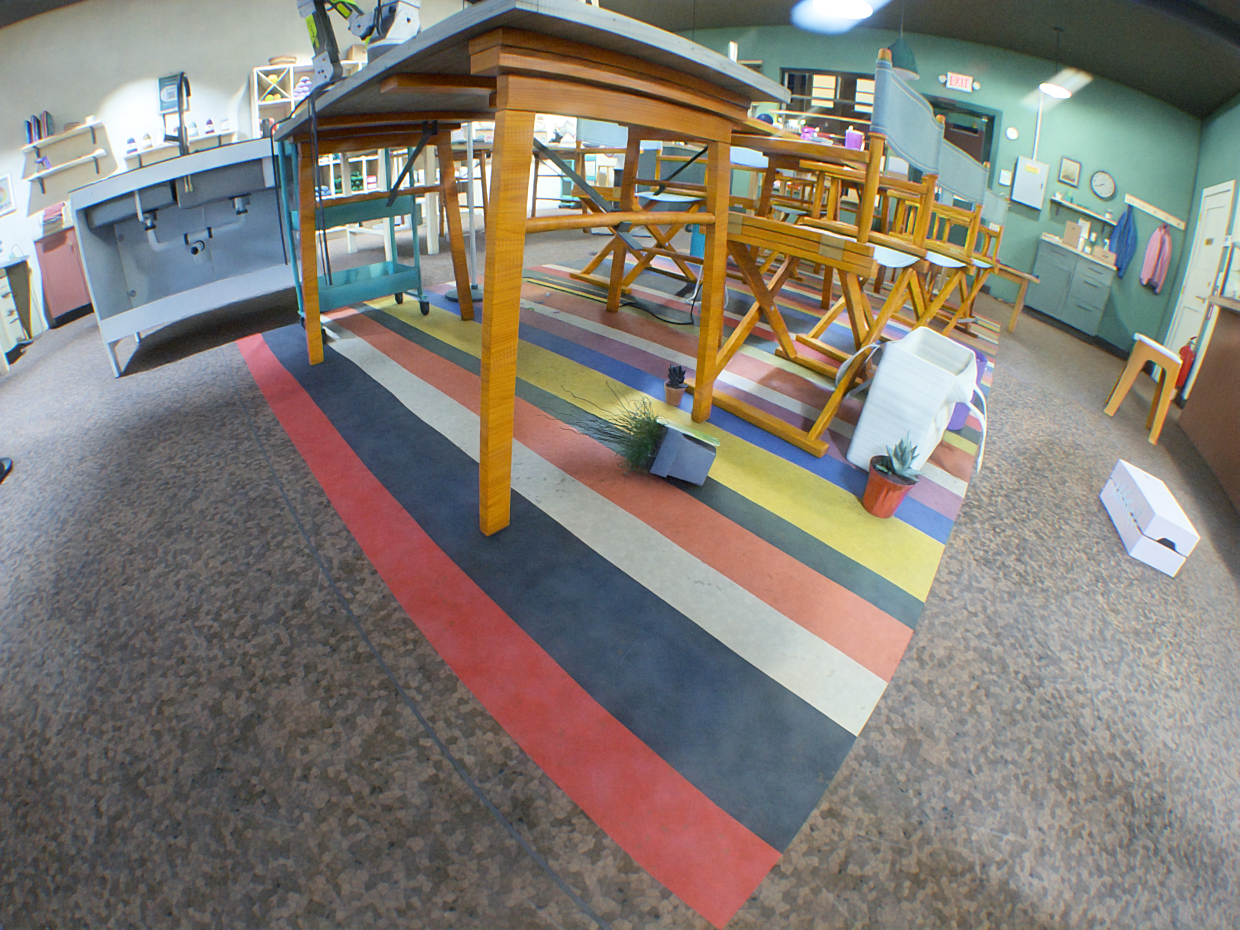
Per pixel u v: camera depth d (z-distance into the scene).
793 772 0.459
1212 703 0.325
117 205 1.187
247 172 1.473
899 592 0.679
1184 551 0.574
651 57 0.499
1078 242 2.778
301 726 0.489
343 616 0.635
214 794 0.392
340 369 1.358
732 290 2.283
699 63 0.502
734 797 0.442
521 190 0.535
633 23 0.408
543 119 5.274
